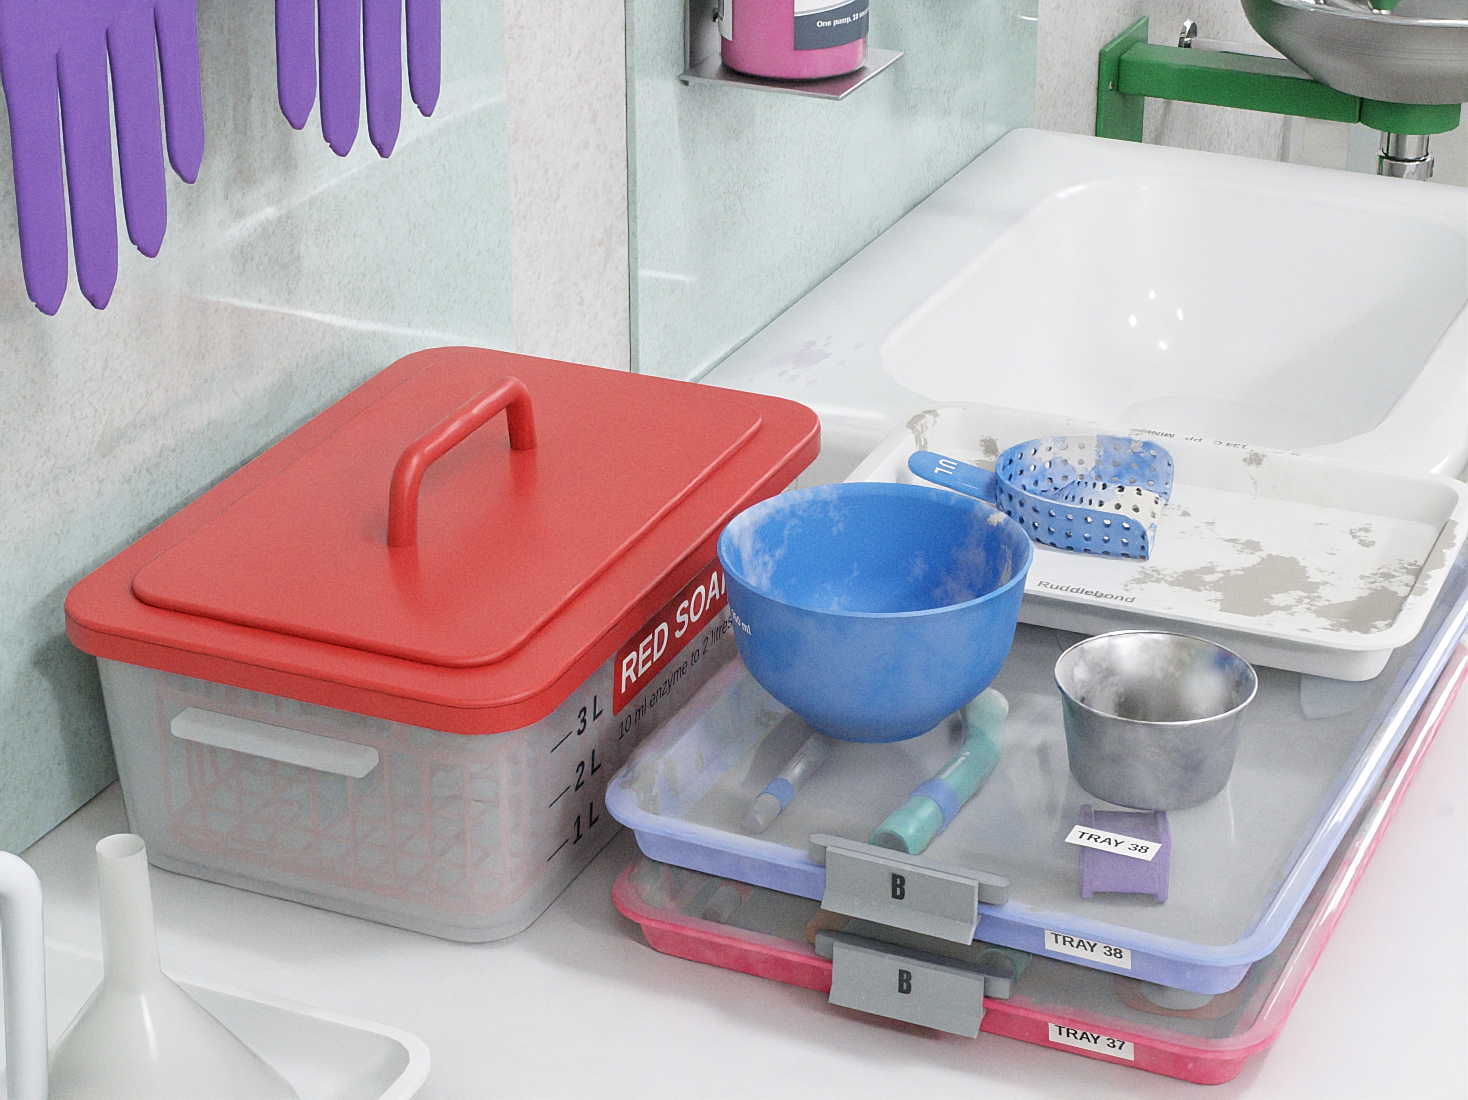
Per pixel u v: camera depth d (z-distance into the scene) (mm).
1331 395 1980
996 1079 1069
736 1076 1071
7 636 1169
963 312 1847
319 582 1155
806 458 1289
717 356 1724
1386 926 1156
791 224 1786
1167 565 1242
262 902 1172
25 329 1145
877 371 1711
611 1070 1074
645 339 1635
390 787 1144
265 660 1109
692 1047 1087
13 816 1193
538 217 1513
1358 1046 1087
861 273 1849
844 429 1647
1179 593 1219
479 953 1141
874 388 1689
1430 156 2244
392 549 1181
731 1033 1095
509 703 1084
